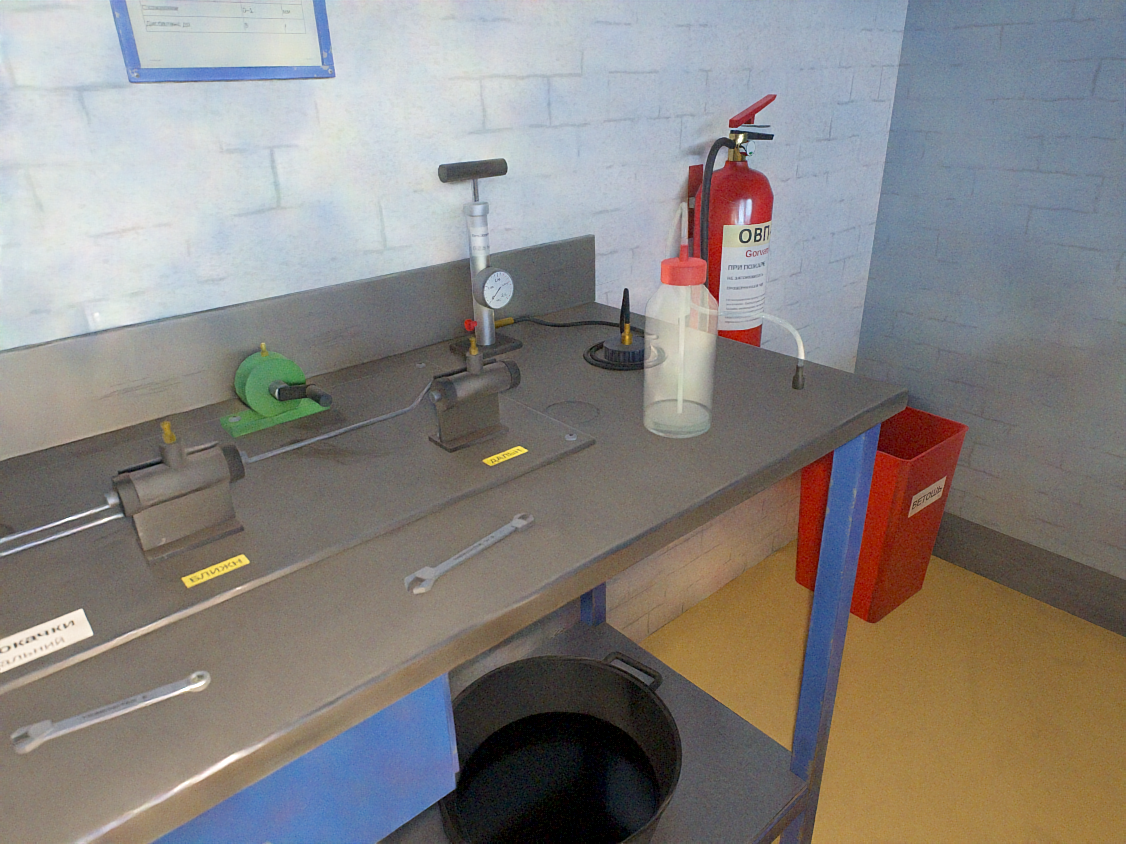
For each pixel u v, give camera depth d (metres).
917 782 1.469
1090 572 1.841
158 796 0.436
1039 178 1.681
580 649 1.530
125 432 0.899
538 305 1.280
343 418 0.900
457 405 0.814
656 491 0.739
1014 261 1.768
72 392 0.861
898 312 2.018
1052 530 1.880
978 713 1.622
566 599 0.627
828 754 1.535
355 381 1.010
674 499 0.724
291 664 0.532
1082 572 1.855
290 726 0.482
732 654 1.806
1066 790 1.445
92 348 0.861
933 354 1.979
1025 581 1.969
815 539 1.944
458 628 0.562
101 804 0.432
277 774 0.500
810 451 0.833
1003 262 1.787
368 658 0.535
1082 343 1.711
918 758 1.520
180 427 0.908
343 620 0.574
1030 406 1.835
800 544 1.991
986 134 1.735
